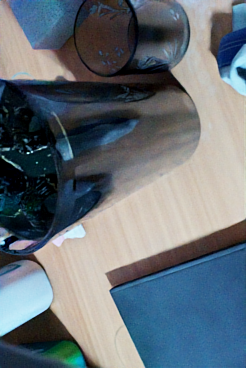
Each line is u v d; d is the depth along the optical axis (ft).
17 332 1.719
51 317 1.567
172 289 1.169
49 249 1.488
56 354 1.439
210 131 1.038
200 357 1.165
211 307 1.108
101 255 1.347
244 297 1.045
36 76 1.339
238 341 1.083
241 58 0.903
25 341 1.700
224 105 1.002
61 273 1.479
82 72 1.228
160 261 1.215
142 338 1.275
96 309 1.416
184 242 1.153
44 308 1.514
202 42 1.000
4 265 1.668
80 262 1.411
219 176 1.050
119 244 1.292
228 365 1.117
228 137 1.014
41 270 1.509
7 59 1.399
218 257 1.064
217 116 1.019
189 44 1.019
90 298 1.421
